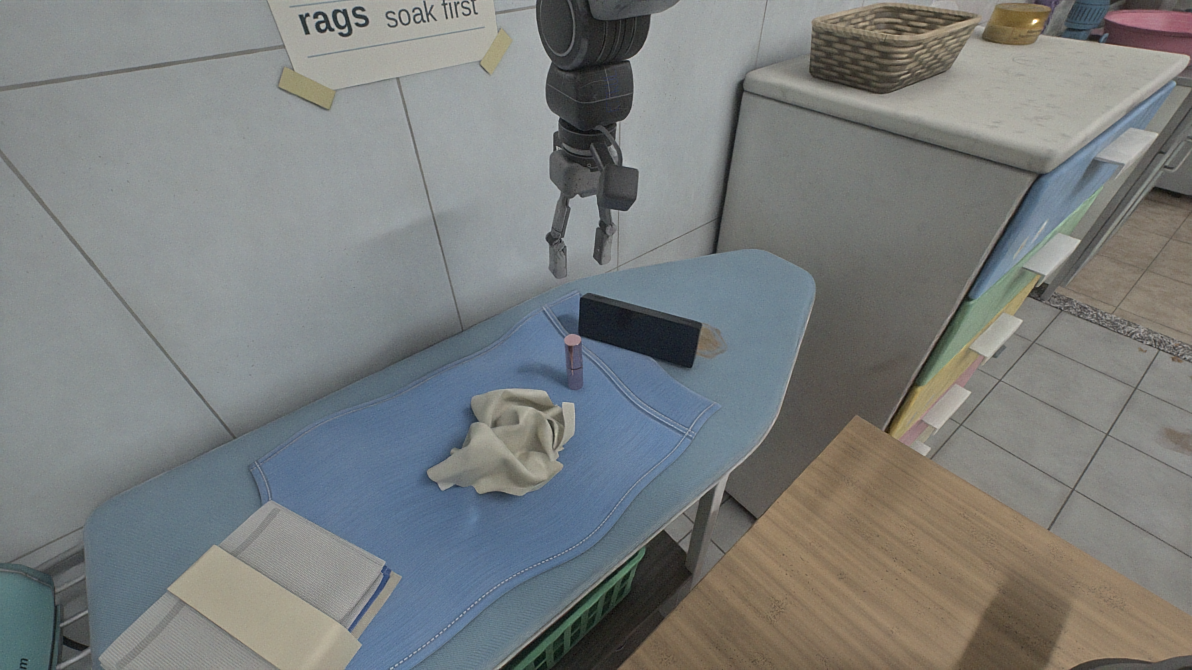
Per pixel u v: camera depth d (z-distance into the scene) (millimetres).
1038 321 1986
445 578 457
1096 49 877
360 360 658
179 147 435
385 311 644
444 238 643
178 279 484
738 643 477
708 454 554
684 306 745
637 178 345
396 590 451
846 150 755
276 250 525
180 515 511
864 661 465
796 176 837
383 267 611
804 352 988
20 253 408
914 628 484
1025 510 1404
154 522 506
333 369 639
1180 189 2652
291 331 580
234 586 405
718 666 463
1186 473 1484
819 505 579
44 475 499
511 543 480
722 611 497
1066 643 474
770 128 835
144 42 391
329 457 556
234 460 558
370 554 429
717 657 468
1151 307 2037
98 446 516
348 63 480
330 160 514
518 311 742
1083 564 527
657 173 834
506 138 626
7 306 419
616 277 802
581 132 384
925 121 657
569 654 742
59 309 441
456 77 551
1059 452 1541
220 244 491
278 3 427
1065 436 1584
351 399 621
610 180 340
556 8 323
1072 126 624
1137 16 1773
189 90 421
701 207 962
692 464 545
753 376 639
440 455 556
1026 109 670
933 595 506
